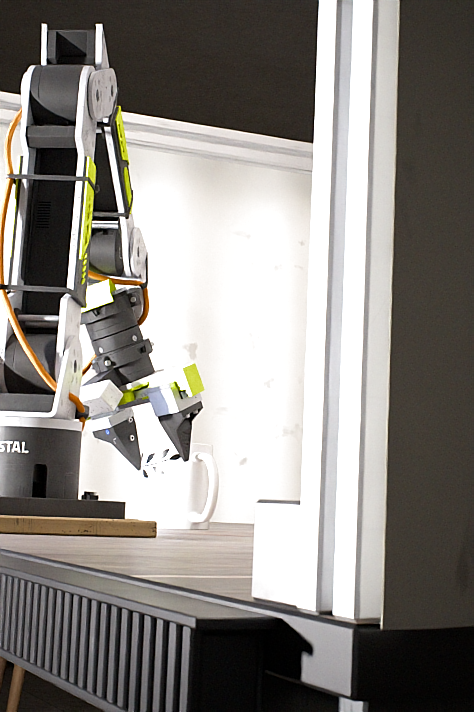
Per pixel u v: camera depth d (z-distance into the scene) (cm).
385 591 37.7
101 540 99.3
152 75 632.5
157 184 195.8
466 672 40.5
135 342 143.8
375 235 40.4
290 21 553.6
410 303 39.0
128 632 48.5
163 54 601.7
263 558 45.6
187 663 42.9
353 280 40.9
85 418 118.3
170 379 141.0
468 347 40.6
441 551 39.1
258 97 660.0
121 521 108.6
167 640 45.1
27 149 121.0
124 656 48.5
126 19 559.4
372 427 39.8
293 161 199.7
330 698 42.1
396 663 39.5
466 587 39.8
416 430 38.8
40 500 108.0
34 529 105.5
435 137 40.2
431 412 39.2
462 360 40.3
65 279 121.6
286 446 199.9
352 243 41.1
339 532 40.4
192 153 195.6
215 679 42.9
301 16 547.4
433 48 40.4
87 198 120.3
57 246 122.4
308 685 41.6
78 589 53.9
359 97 41.5
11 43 595.6
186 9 545.0
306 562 42.2
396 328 38.7
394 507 38.1
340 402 41.0
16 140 187.7
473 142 41.3
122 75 634.4
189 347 195.0
